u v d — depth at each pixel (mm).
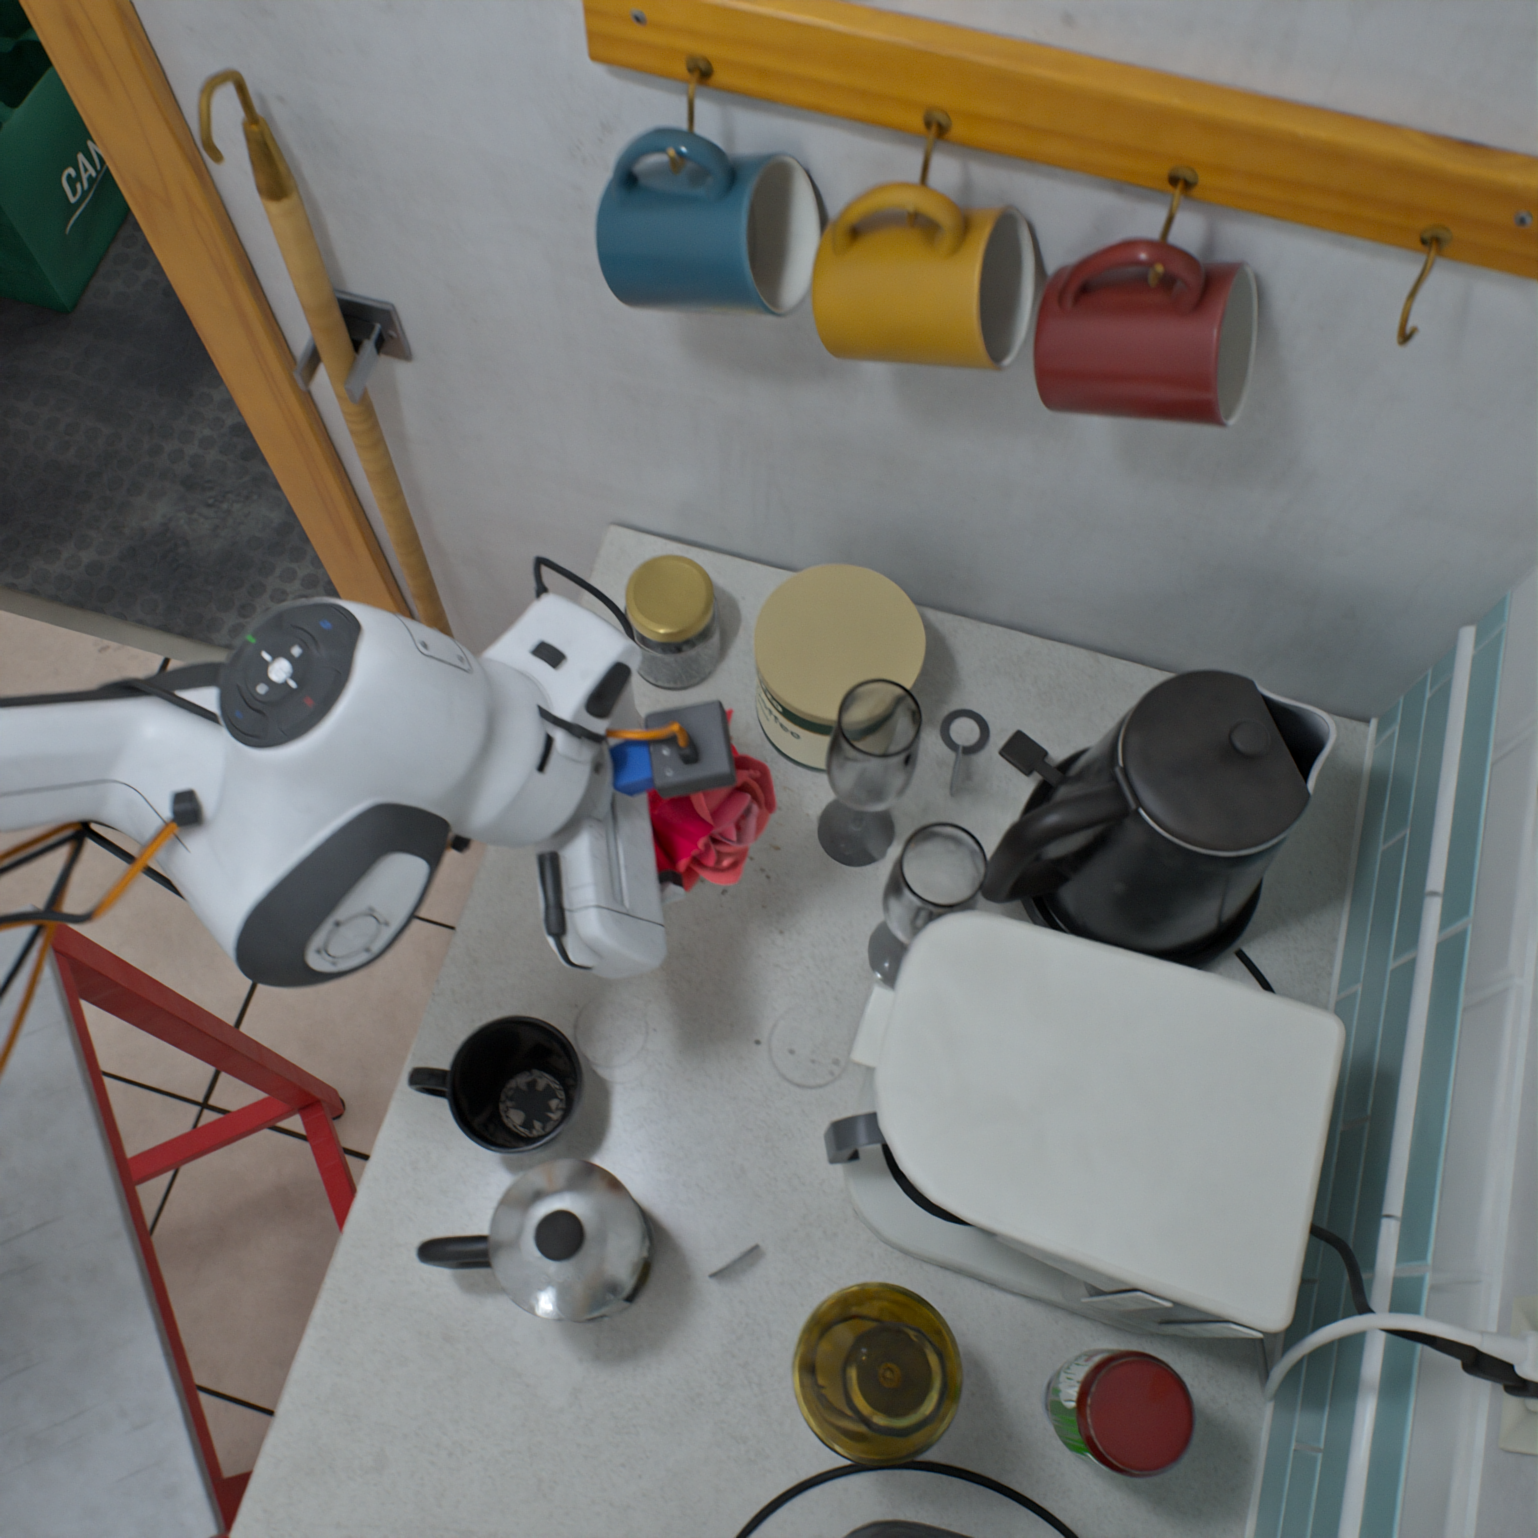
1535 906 799
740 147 787
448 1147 1021
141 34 829
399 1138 1023
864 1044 792
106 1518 940
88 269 2391
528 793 712
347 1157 1900
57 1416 962
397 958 1996
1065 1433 852
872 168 773
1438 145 650
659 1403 962
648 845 830
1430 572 951
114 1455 954
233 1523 969
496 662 723
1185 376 726
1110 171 704
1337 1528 811
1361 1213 903
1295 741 932
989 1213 756
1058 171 739
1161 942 1011
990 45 670
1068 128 688
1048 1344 976
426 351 1057
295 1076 1707
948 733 1133
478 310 993
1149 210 745
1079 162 705
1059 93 672
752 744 1132
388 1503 939
